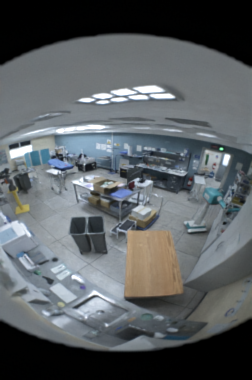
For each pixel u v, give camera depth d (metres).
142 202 3.846
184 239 2.828
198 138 3.620
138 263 1.470
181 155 4.410
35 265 1.220
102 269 2.106
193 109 0.788
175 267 1.376
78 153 8.066
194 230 2.931
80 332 0.293
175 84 0.101
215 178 6.702
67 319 0.514
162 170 4.749
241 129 1.133
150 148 5.052
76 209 3.884
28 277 1.061
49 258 1.433
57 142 8.913
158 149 4.859
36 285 0.979
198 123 1.568
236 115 0.583
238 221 1.324
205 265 1.467
